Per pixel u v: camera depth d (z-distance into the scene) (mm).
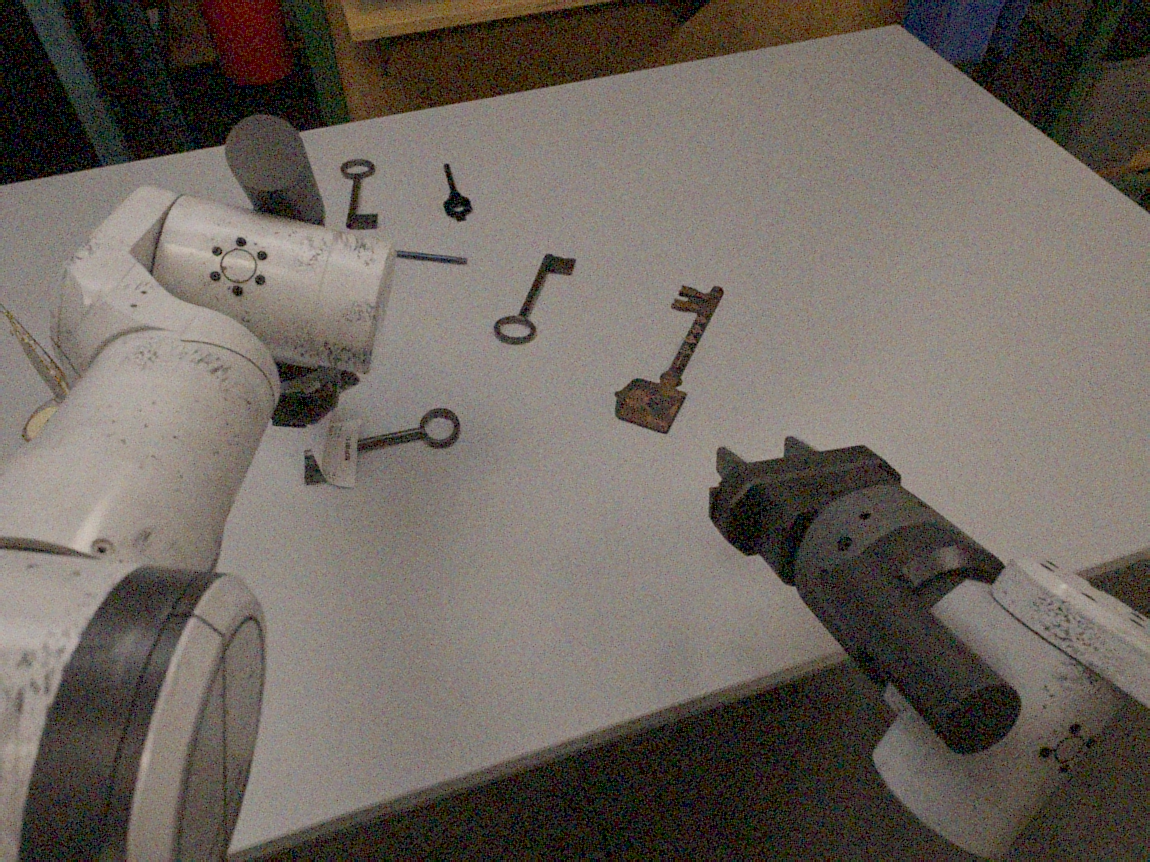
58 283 329
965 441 719
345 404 763
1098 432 723
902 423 734
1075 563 639
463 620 619
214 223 375
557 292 858
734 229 920
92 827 150
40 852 149
